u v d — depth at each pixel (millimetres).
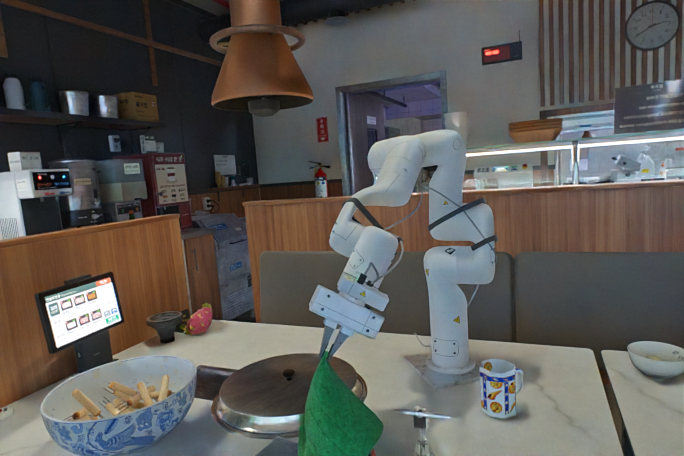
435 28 4234
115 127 3367
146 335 1592
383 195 977
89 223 2880
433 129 12957
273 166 5126
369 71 4538
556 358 1207
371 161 1088
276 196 5167
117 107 3236
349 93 4776
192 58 4253
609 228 1631
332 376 847
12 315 1189
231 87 929
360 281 795
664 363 1025
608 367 1135
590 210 1647
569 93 3859
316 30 4694
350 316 839
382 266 849
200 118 4339
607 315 1636
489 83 4120
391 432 925
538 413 954
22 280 1213
